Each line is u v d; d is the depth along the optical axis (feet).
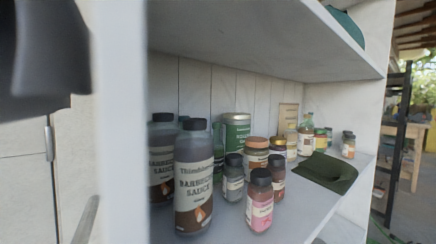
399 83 5.656
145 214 0.273
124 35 0.230
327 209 1.032
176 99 1.436
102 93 0.220
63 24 0.442
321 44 0.954
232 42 0.989
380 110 2.105
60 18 0.423
